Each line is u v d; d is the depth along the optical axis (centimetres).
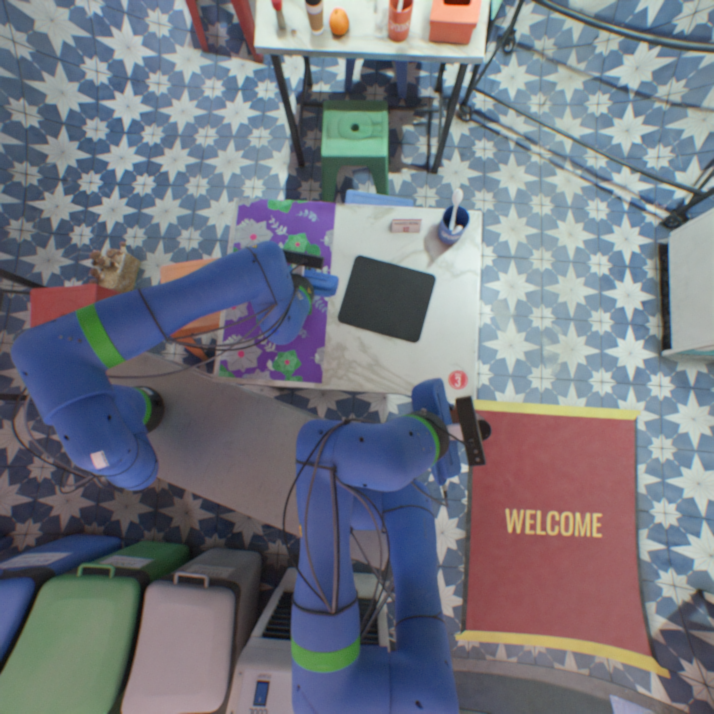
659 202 207.1
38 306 158.1
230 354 124.5
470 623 181.8
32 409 197.9
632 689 178.9
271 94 218.5
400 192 209.7
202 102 218.6
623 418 192.7
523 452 191.4
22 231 210.1
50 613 134.7
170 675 131.5
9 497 192.6
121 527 189.9
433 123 214.7
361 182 210.7
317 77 219.5
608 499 187.9
